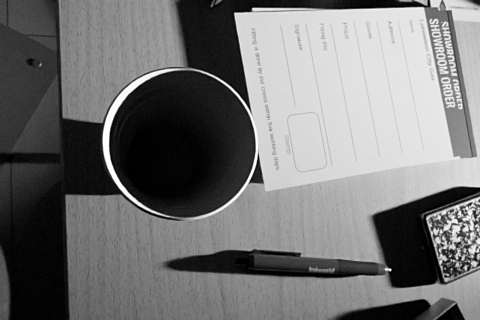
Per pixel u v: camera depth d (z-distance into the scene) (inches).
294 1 14.44
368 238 14.32
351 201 14.27
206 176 11.01
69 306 11.23
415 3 16.11
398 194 14.90
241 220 12.99
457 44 16.12
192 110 10.27
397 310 14.37
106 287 11.57
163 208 8.55
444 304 14.33
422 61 15.48
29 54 38.53
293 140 13.49
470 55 16.69
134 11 12.67
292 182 13.33
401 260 14.64
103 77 12.17
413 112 15.10
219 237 12.71
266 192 13.35
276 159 13.24
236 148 9.43
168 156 12.45
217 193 9.07
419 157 14.98
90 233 11.59
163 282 12.06
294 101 13.64
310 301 13.41
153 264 12.03
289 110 13.55
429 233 14.63
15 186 37.42
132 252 11.88
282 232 13.37
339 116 14.12
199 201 9.29
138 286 11.83
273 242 13.24
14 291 21.33
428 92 15.41
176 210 8.61
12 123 37.46
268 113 13.31
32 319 21.33
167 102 9.90
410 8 15.55
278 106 13.44
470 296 15.39
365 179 14.54
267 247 13.16
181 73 8.60
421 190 15.23
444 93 15.64
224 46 13.45
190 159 12.64
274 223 13.32
